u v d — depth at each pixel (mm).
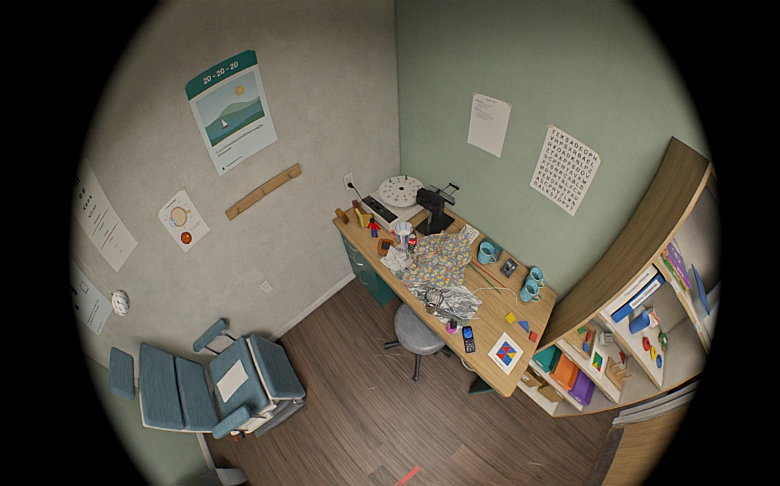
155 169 363
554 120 554
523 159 784
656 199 231
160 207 451
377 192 1438
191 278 729
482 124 857
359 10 613
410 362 1457
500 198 1019
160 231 486
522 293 934
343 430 1116
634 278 297
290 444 986
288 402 1145
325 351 1517
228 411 701
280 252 1193
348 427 1134
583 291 669
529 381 1082
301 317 1669
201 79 356
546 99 530
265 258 1120
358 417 1188
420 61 872
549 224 826
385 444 1055
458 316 925
